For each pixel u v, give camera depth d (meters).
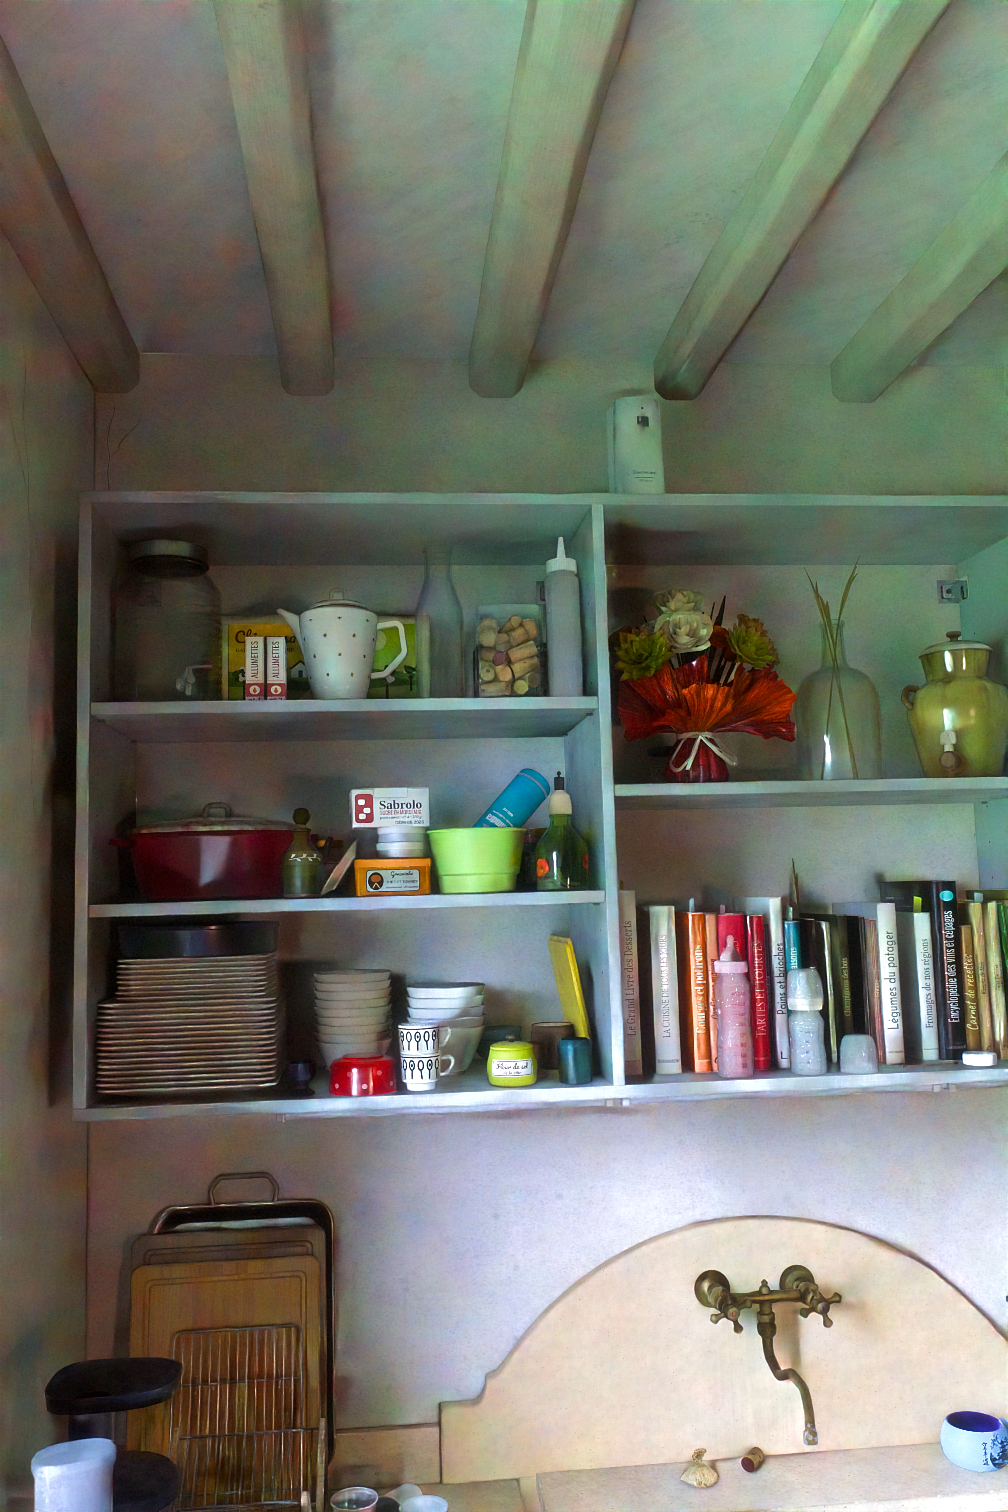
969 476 2.350
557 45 1.330
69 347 2.021
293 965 2.122
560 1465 2.042
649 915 1.924
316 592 2.200
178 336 2.157
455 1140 2.115
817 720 2.265
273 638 1.857
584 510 1.924
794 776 2.248
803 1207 2.160
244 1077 1.782
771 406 2.327
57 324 1.939
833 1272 2.123
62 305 1.878
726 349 2.107
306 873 1.806
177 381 2.220
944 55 1.477
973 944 1.979
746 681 1.988
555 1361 2.060
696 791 1.862
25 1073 1.709
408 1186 2.098
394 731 2.068
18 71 1.460
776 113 1.579
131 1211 2.050
